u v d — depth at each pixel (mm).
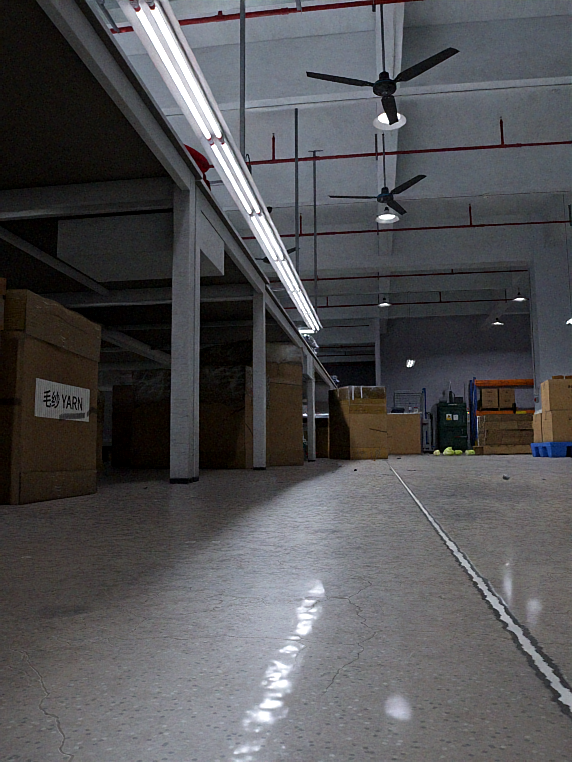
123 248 1977
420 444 13241
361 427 6288
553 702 208
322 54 7244
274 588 394
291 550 546
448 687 224
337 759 172
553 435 5995
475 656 257
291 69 7279
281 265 6507
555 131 9519
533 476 1943
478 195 10098
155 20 2755
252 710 206
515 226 12927
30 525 739
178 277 1783
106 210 1948
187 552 538
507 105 8796
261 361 2968
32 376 1076
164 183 1848
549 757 170
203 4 4927
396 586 395
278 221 13318
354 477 2039
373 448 6306
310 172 10391
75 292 3171
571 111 8935
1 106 1453
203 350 3909
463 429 20681
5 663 251
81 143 1642
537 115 9058
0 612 333
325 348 25861
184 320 1766
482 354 21536
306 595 374
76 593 380
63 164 1761
